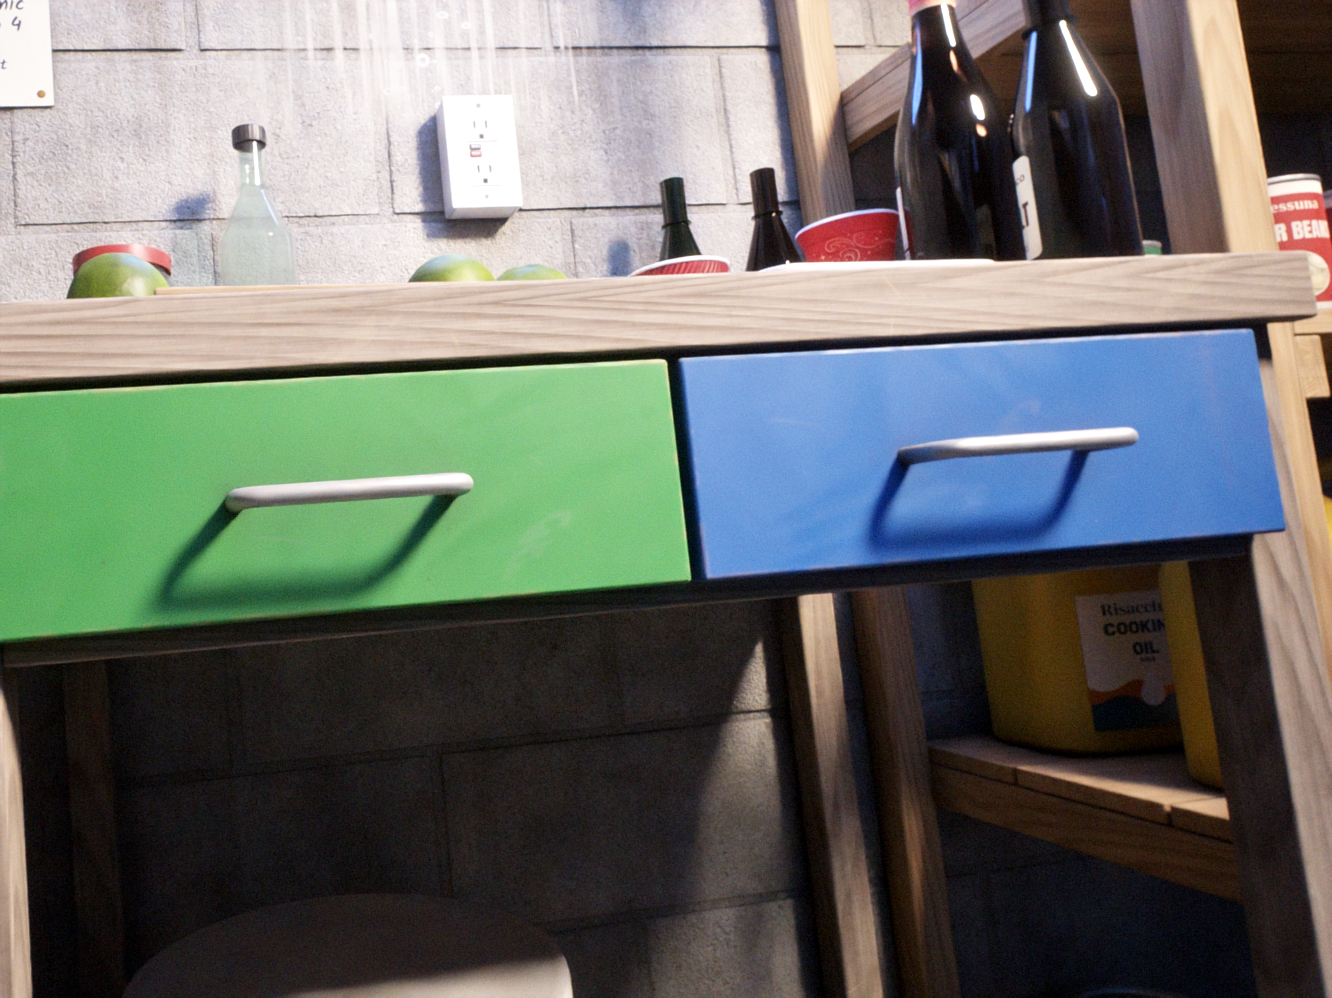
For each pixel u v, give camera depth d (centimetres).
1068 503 53.4
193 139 102.0
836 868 98.3
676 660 103.1
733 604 104.6
